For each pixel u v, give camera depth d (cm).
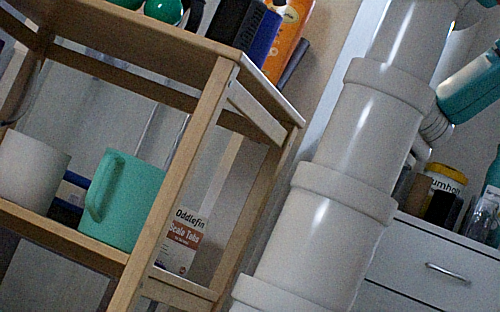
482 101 182.3
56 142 348.1
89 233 199.6
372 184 164.3
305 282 161.4
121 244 200.0
